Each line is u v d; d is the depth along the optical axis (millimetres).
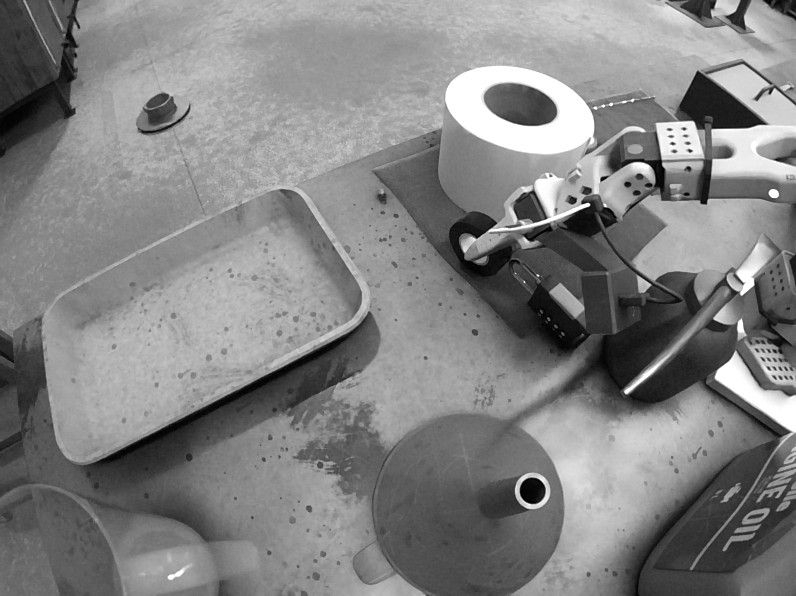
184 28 2685
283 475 316
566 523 291
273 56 2325
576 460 316
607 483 305
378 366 364
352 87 2101
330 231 390
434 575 252
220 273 412
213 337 376
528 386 351
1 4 1380
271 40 2449
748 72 548
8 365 857
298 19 2613
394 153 503
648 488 299
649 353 294
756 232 442
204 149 1874
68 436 295
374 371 361
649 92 597
